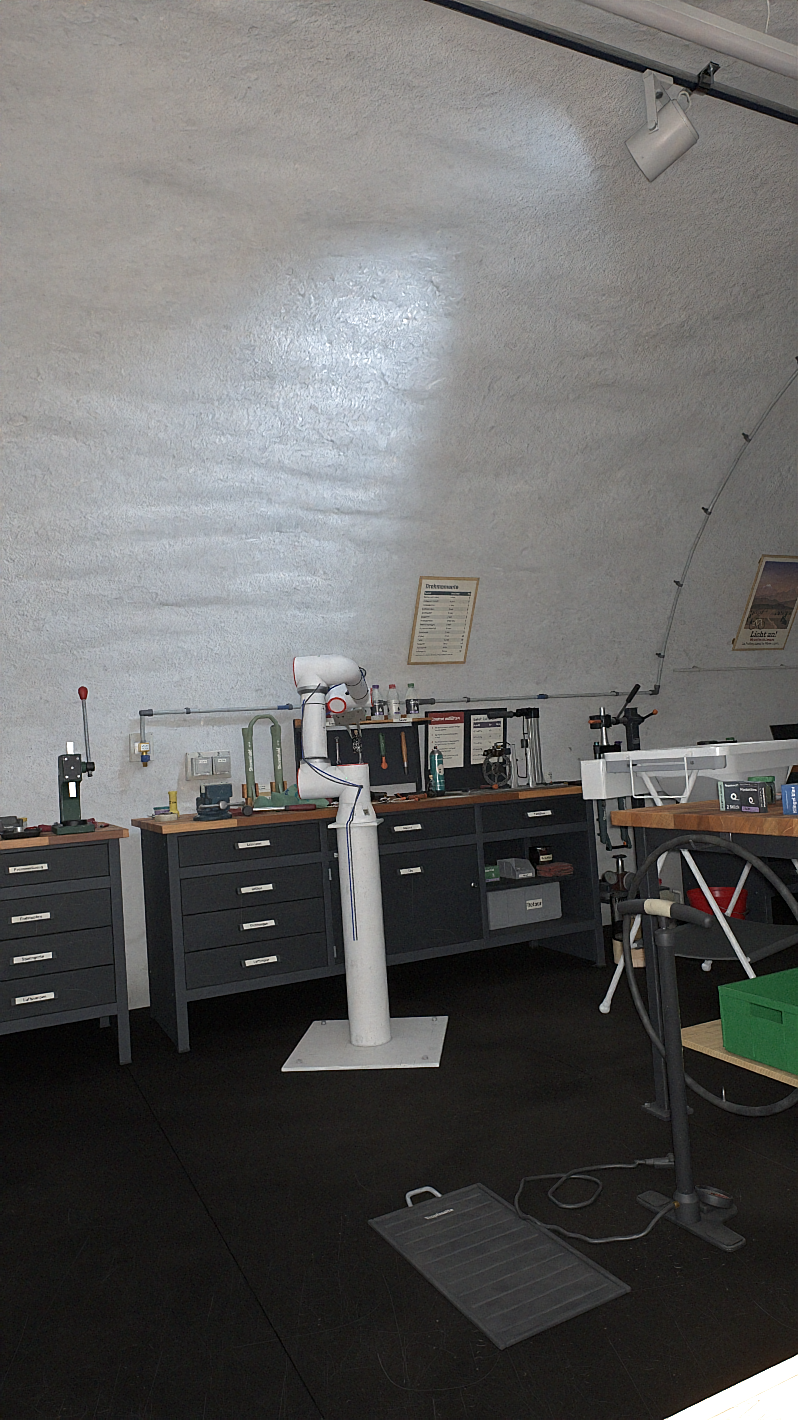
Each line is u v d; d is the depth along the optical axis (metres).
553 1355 1.548
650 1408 1.410
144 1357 1.616
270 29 2.459
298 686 3.394
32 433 3.342
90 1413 1.484
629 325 3.806
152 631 3.928
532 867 4.237
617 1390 1.454
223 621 4.051
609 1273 1.759
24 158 2.646
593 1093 2.689
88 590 3.744
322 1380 1.524
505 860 4.354
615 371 3.997
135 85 2.533
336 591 4.216
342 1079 2.950
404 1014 3.641
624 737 5.242
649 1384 1.462
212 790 3.421
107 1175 2.361
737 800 2.306
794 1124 2.385
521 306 3.580
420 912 3.800
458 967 4.368
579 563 4.700
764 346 4.128
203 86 2.575
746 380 4.290
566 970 4.168
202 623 4.014
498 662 4.739
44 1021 3.153
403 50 2.579
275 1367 1.566
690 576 5.071
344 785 3.290
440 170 2.984
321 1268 1.861
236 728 4.220
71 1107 2.865
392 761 4.413
